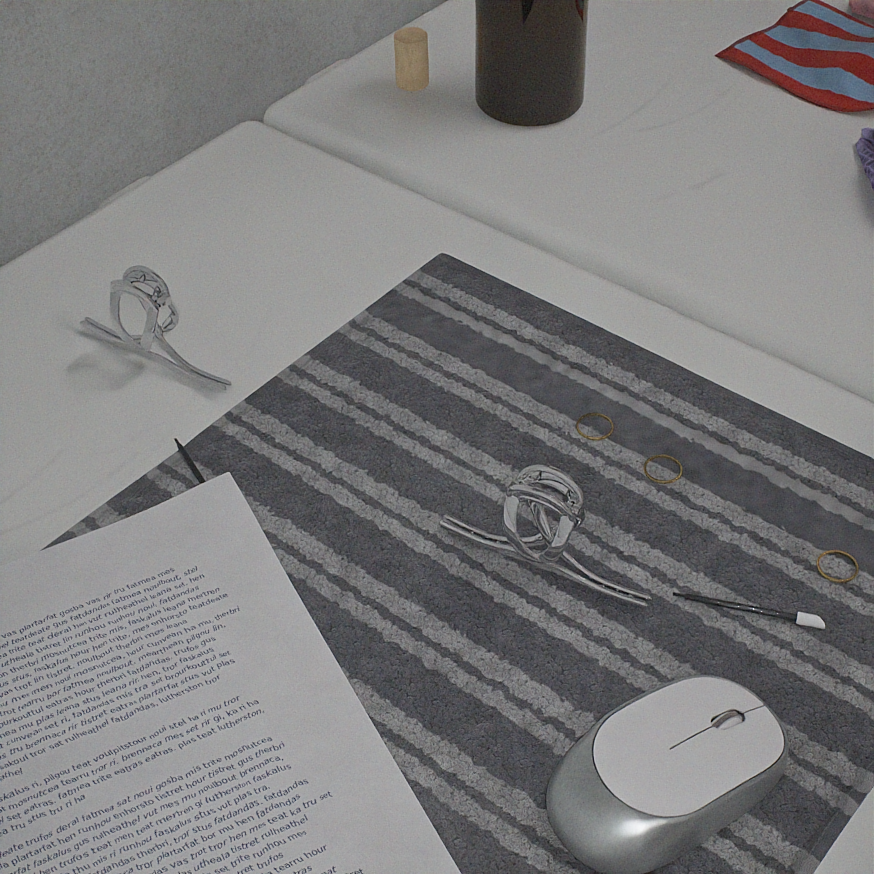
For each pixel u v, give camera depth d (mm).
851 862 541
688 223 853
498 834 551
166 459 709
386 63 1005
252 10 1048
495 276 819
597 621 627
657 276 817
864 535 660
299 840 551
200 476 694
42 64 915
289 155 920
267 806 562
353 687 604
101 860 545
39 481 706
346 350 767
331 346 770
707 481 688
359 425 724
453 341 771
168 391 753
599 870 531
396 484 692
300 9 1089
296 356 771
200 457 709
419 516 676
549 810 543
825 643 614
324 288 815
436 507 680
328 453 709
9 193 941
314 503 684
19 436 730
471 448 709
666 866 538
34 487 703
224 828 555
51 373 766
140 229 863
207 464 706
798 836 546
